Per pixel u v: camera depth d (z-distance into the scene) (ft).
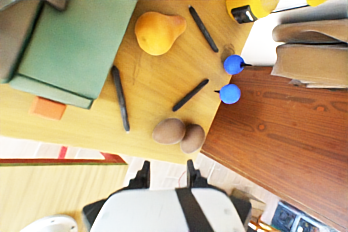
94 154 4.110
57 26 0.710
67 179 1.486
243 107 3.427
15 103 0.891
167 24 1.023
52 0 0.651
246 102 3.416
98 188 1.663
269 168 2.844
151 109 1.341
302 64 1.913
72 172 1.494
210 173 7.014
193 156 1.757
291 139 2.764
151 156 1.449
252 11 1.427
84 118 1.081
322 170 2.447
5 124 0.891
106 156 1.982
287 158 2.728
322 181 2.418
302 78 1.921
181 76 1.434
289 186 2.620
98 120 1.131
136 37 1.149
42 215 1.450
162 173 5.501
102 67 0.834
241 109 3.442
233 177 8.141
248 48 3.085
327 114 2.581
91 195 1.641
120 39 0.852
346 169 2.315
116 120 1.200
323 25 1.782
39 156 3.511
